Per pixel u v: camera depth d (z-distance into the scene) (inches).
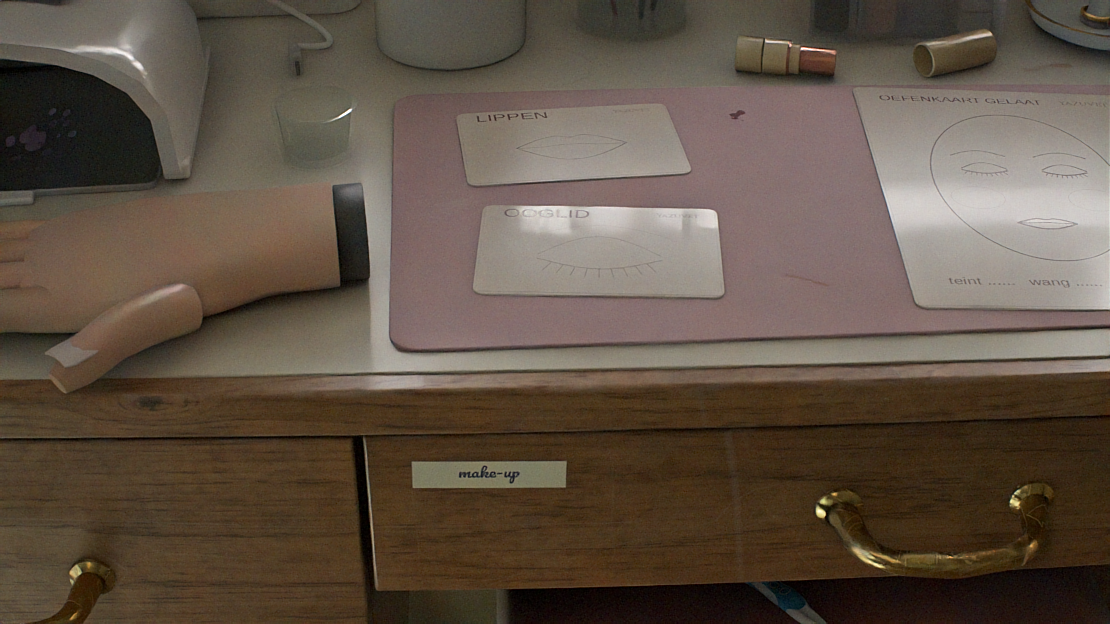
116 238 28.45
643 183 32.23
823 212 31.36
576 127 33.97
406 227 30.93
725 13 38.91
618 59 36.85
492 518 28.74
